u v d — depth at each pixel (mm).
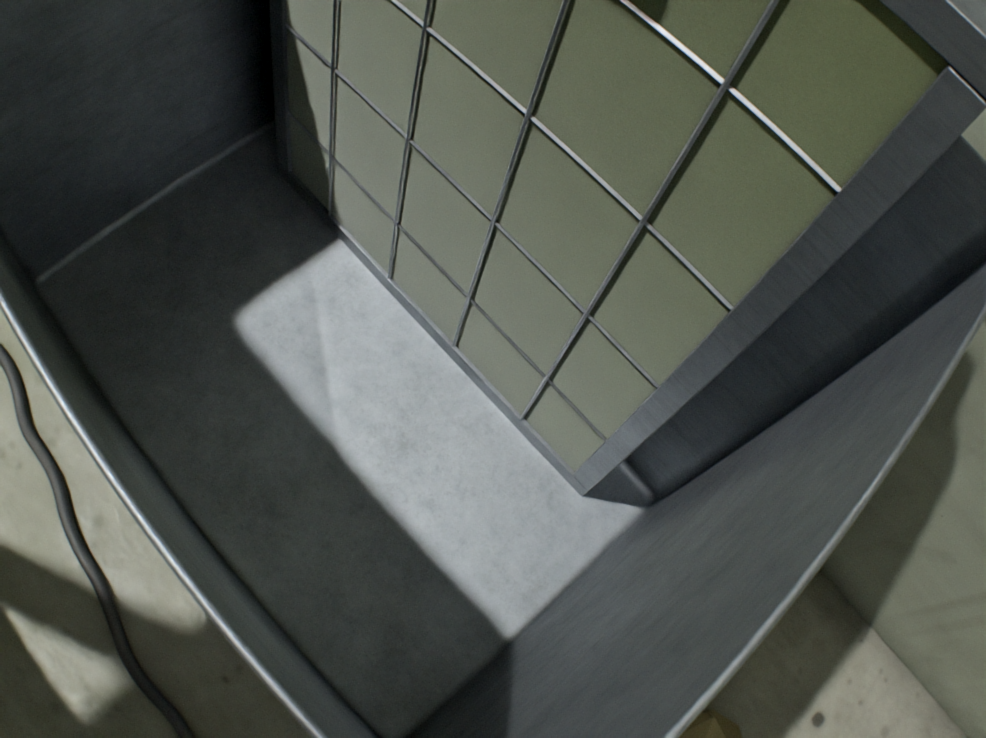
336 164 600
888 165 246
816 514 215
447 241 542
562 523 621
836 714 625
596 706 229
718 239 344
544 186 419
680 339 412
